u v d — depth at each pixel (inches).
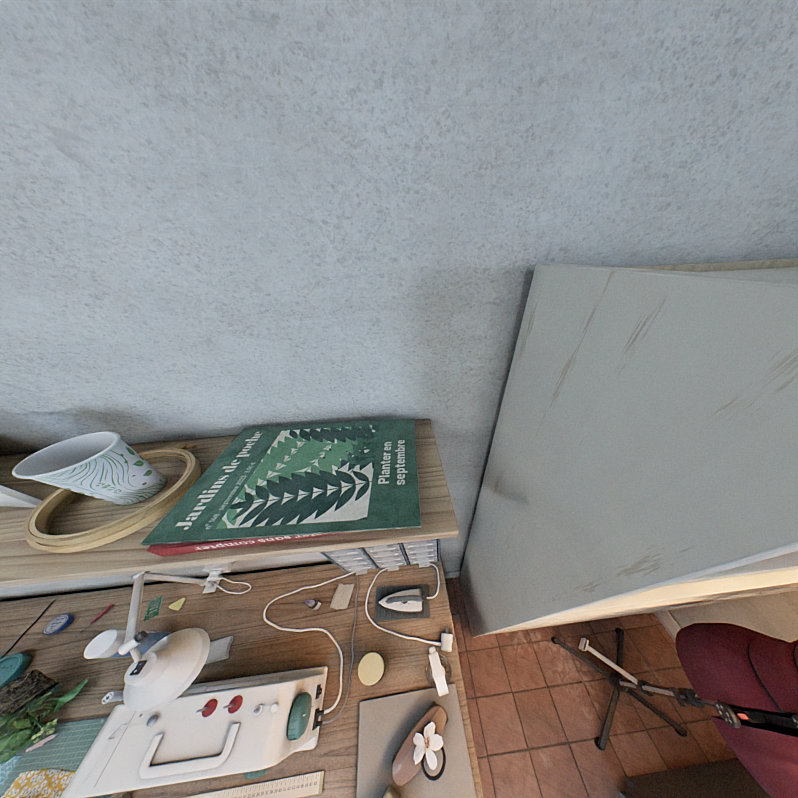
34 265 9.62
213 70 6.92
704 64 7.70
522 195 9.56
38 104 7.03
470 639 50.48
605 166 9.19
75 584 37.48
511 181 9.23
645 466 6.89
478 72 7.39
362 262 10.64
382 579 38.08
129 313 11.18
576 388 9.22
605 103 8.08
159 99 7.17
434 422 18.70
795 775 18.71
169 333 12.00
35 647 32.88
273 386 14.85
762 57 7.71
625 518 7.82
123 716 21.26
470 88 7.59
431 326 13.08
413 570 38.98
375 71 7.19
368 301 11.84
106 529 10.77
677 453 6.00
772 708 20.09
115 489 11.76
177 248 9.68
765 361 4.33
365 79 7.28
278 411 16.34
